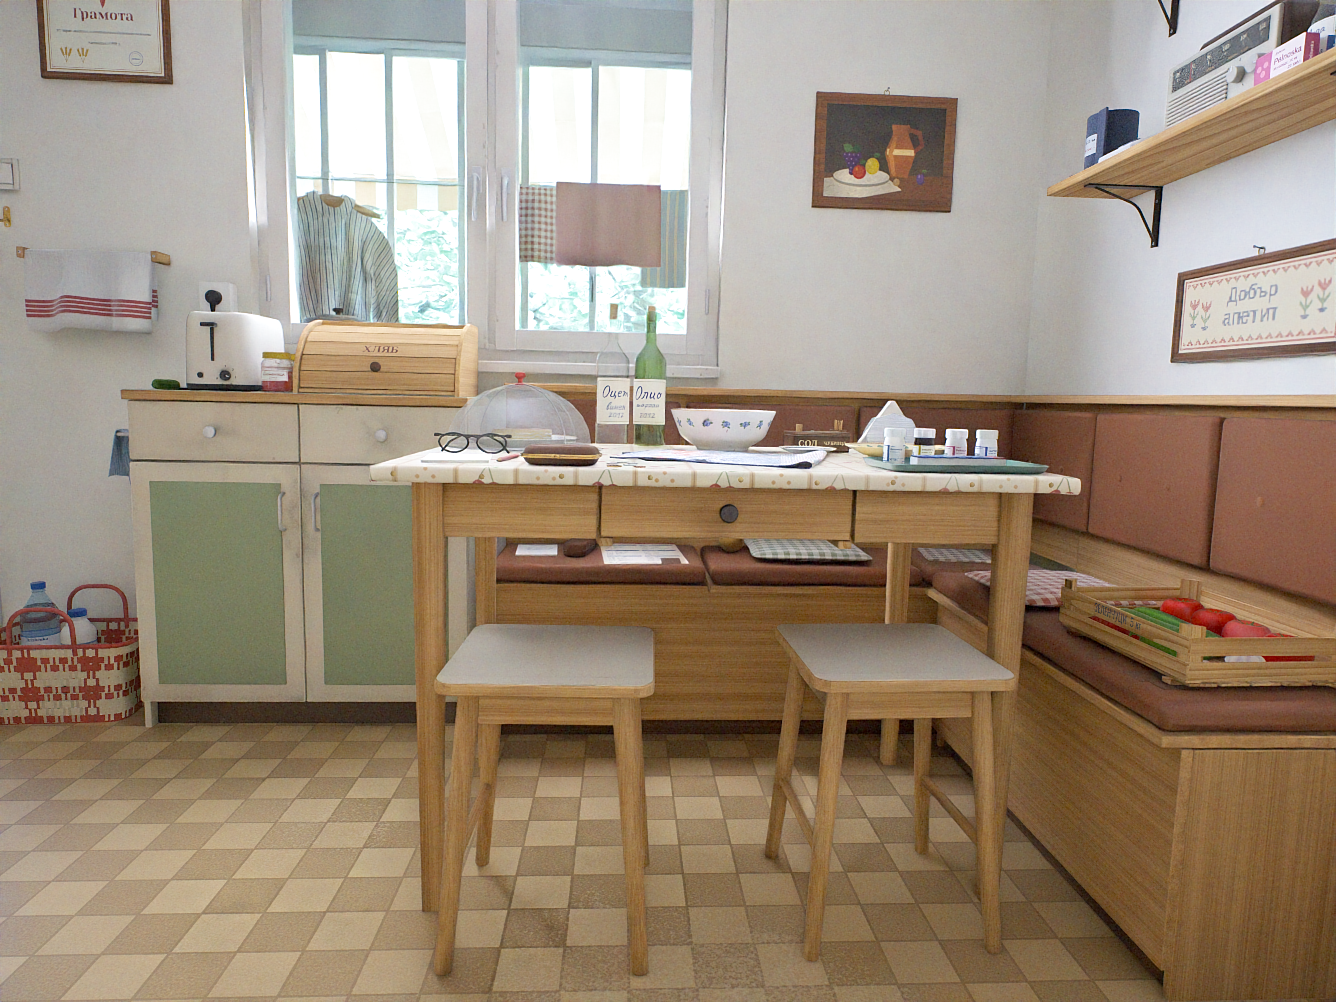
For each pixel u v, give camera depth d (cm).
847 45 235.0
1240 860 121.6
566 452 132.4
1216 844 121.0
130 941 131.6
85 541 238.0
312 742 207.3
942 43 236.5
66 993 120.0
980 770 131.8
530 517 135.8
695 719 214.2
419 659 135.4
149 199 228.6
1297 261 147.8
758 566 209.7
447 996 121.3
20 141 225.0
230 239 231.0
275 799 178.1
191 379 204.0
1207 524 160.5
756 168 237.3
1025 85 239.2
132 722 216.9
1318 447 134.5
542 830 168.0
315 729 215.2
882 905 145.7
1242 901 122.4
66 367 232.3
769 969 128.6
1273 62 130.5
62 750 199.4
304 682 213.3
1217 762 119.6
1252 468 148.5
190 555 207.6
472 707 123.8
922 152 238.6
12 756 195.5
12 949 129.1
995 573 142.0
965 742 193.0
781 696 214.9
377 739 210.0
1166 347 184.7
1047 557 226.8
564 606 208.8
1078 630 152.1
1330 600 131.8
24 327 230.4
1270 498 144.2
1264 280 155.3
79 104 224.8
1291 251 148.4
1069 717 148.7
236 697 212.6
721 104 239.1
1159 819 123.6
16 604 238.8
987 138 240.2
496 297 239.5
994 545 142.5
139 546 206.9
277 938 133.1
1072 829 147.1
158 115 226.3
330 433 206.5
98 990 120.8
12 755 196.1
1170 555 170.5
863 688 125.8
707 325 246.0
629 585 206.2
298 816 171.2
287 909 140.6
